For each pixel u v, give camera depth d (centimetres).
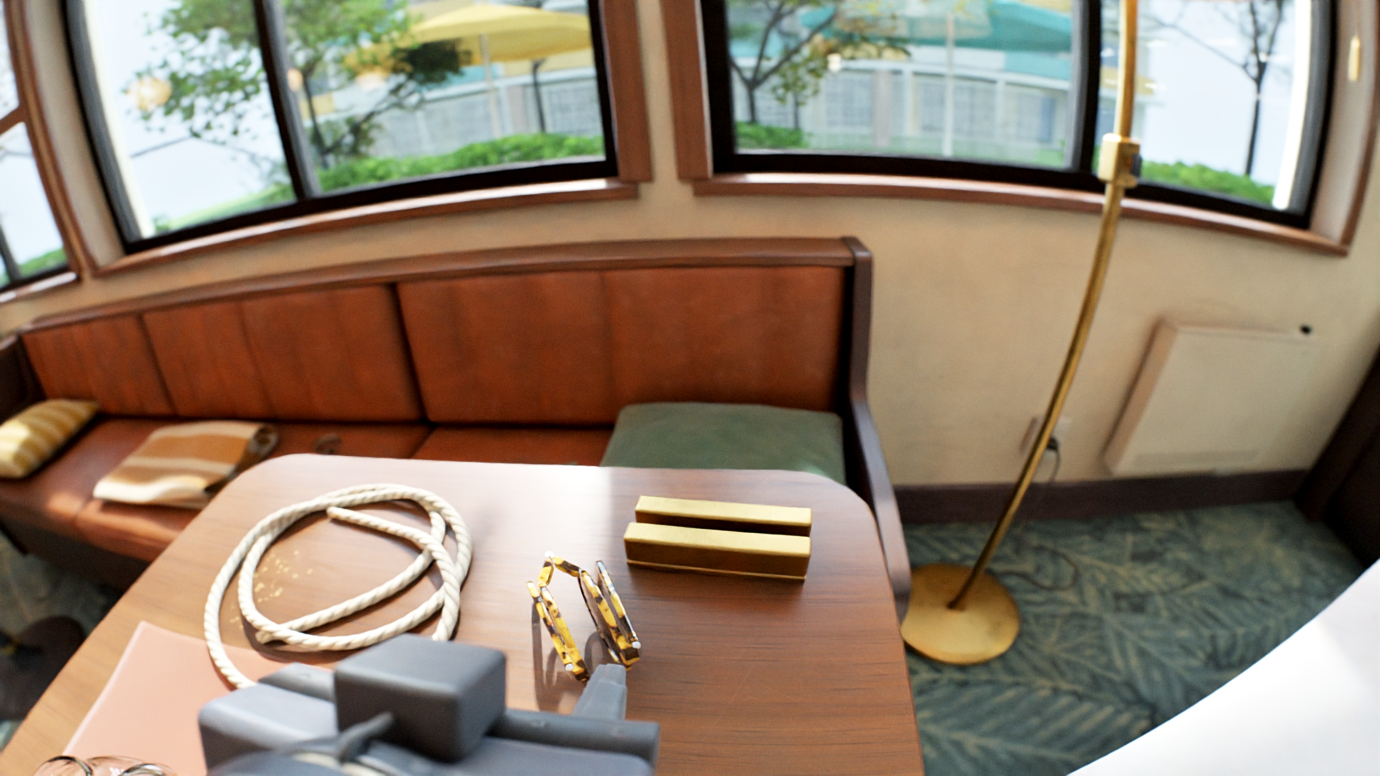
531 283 93.6
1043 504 123.7
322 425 116.9
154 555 87.5
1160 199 83.9
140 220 129.7
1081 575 108.1
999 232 88.2
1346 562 82.7
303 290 100.0
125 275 118.9
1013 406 109.8
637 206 96.4
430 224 102.9
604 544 42.4
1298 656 16.5
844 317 90.6
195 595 37.8
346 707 10.4
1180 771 14.3
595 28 84.8
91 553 102.2
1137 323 92.5
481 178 105.6
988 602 104.5
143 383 119.1
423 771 8.8
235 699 10.9
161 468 98.6
